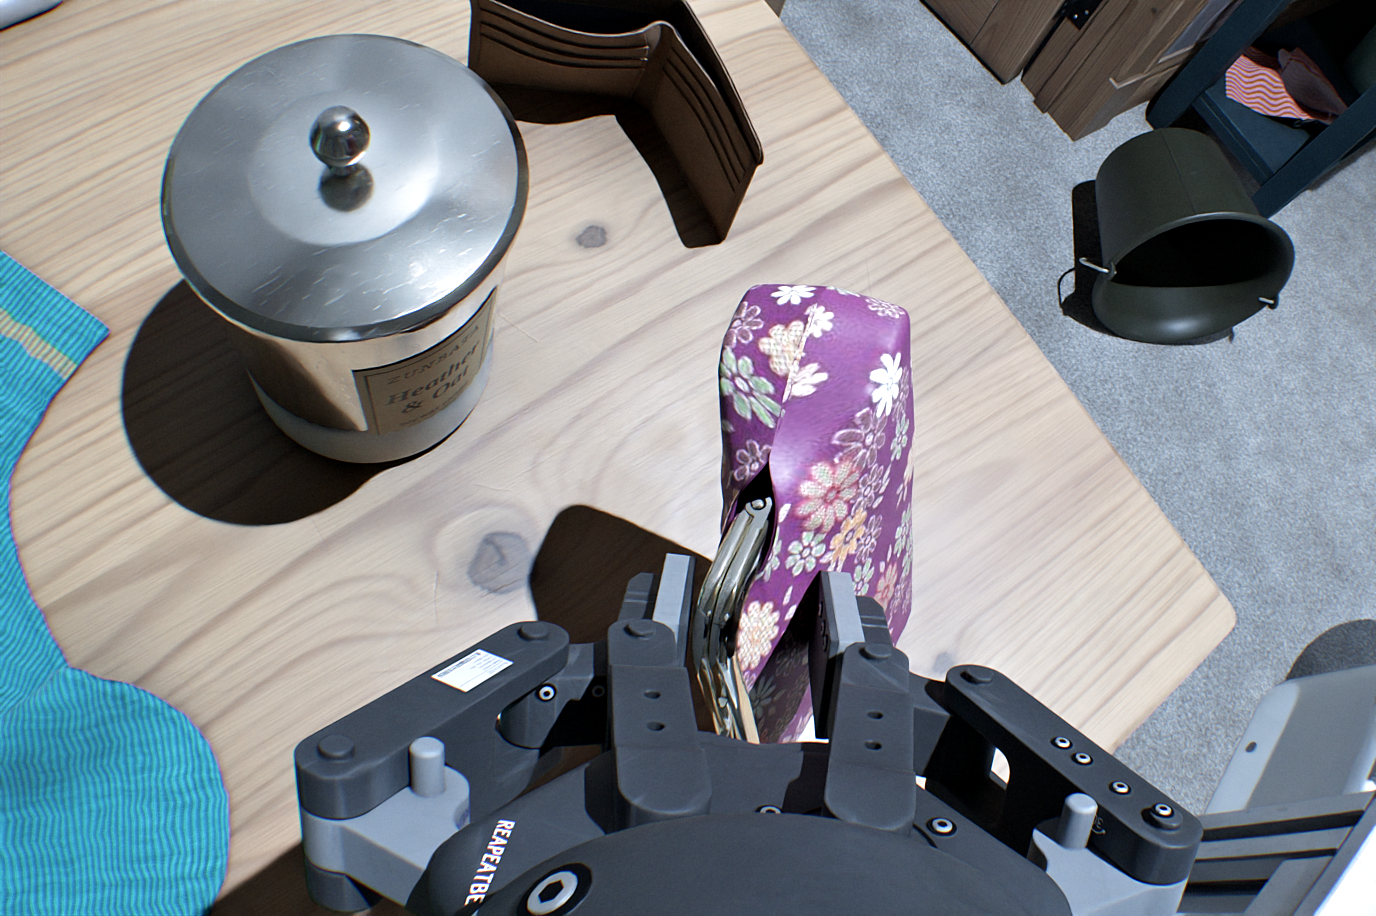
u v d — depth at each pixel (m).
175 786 0.244
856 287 0.401
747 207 0.399
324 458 0.303
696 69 0.361
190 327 0.302
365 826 0.125
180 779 0.245
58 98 0.313
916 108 1.747
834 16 1.777
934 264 0.419
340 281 0.222
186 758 0.248
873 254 0.410
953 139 1.746
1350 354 1.881
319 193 0.227
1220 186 1.521
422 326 0.230
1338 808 0.434
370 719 0.138
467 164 0.246
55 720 0.221
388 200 0.233
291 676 0.272
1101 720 0.358
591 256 0.366
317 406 0.261
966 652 0.352
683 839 0.092
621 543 0.327
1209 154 1.580
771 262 0.392
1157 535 0.401
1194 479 1.617
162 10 0.343
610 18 0.363
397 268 0.229
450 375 0.277
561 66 0.364
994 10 1.758
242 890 0.242
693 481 0.344
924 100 1.762
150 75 0.331
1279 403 1.756
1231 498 1.628
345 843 0.124
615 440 0.341
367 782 0.126
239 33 0.352
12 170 0.296
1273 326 1.833
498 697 0.154
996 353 0.411
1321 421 1.776
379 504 0.303
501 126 0.256
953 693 0.180
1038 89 1.847
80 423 0.276
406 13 0.382
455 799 0.135
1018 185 1.753
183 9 0.347
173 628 0.264
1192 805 1.372
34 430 0.267
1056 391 0.413
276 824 0.253
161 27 0.340
